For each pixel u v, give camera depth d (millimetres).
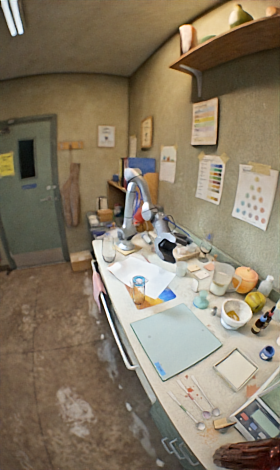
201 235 1092
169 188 1370
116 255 981
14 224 1863
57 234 2193
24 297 1611
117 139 2030
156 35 813
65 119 1652
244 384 297
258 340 444
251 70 462
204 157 941
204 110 810
